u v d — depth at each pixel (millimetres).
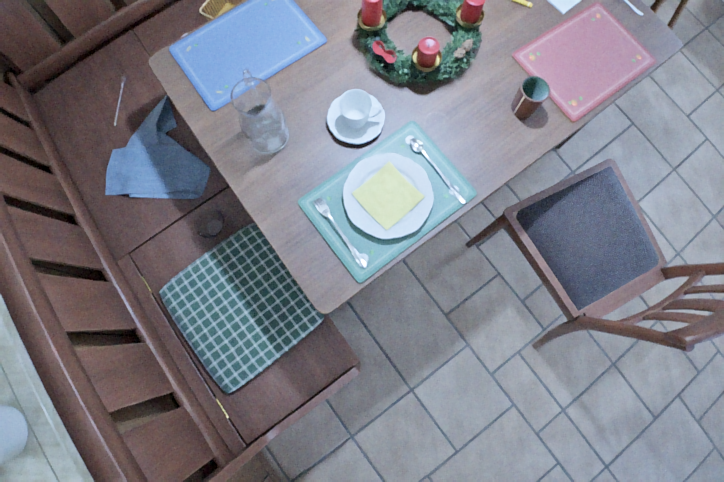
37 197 1070
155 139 1365
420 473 1542
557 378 1632
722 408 1594
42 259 940
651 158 1877
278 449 1560
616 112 1936
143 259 1292
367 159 1029
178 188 1318
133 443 819
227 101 1090
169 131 1404
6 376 677
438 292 1716
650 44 1159
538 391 1619
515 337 1672
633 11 1190
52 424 659
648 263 1278
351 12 1171
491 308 1701
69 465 641
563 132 1081
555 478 1535
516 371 1639
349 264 983
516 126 1083
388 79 1116
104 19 1384
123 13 1406
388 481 1534
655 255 1288
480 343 1666
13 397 666
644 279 1275
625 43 1151
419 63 1030
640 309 1701
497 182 1044
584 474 1537
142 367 1025
